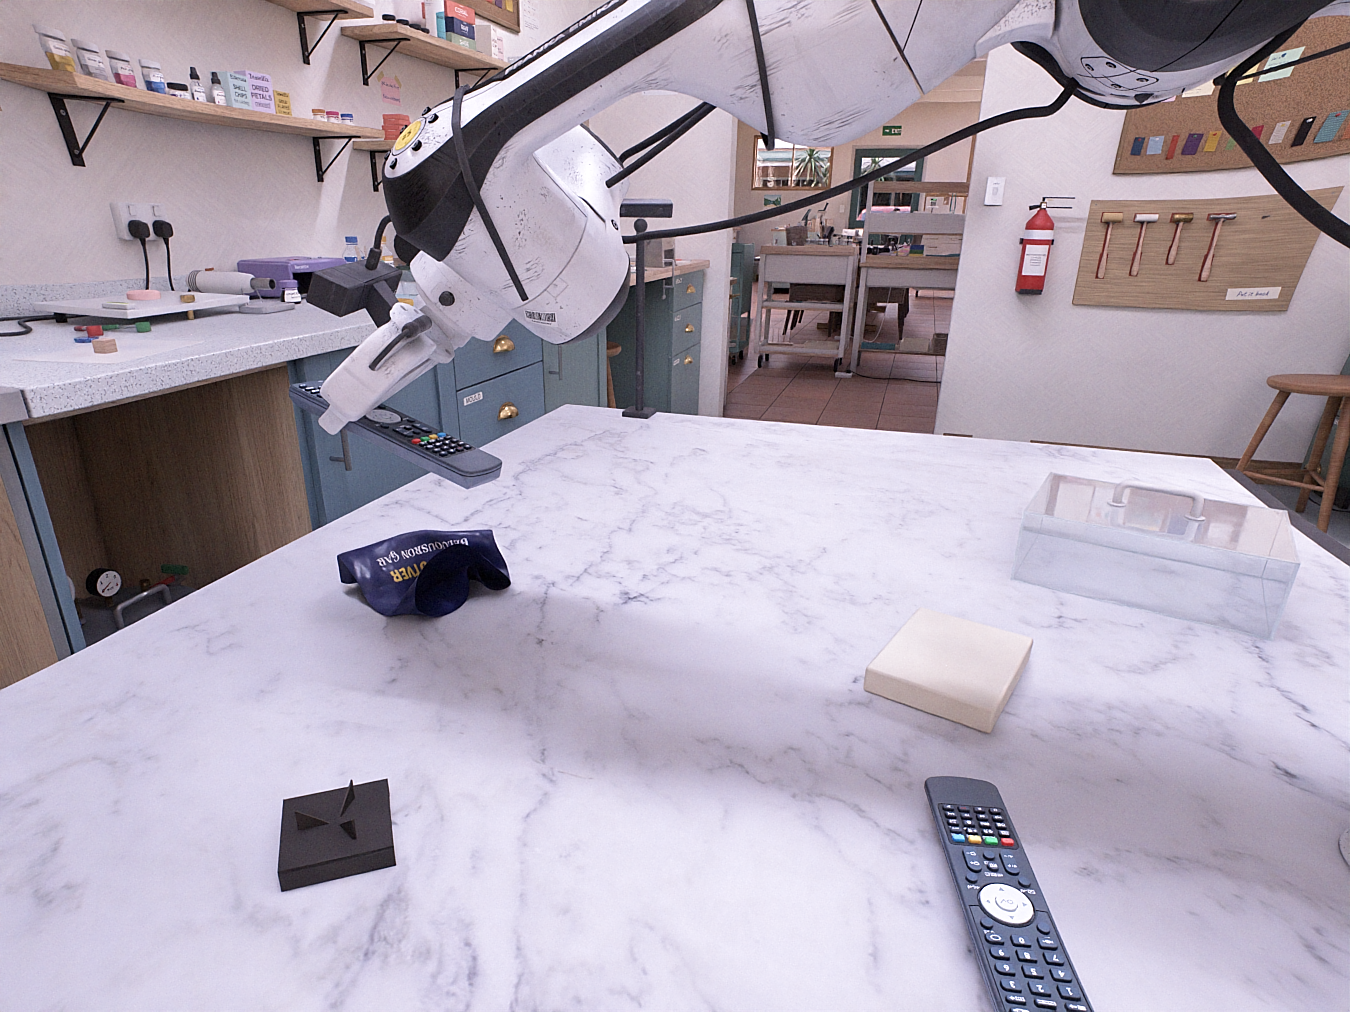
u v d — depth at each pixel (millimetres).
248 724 663
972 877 488
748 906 494
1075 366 3664
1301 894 517
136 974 448
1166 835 554
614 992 438
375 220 2527
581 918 485
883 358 6662
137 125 1741
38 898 499
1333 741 663
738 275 6033
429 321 630
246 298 1694
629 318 3664
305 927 475
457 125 473
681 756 629
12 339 1309
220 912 484
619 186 605
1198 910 497
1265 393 3466
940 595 904
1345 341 3336
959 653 735
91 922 480
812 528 1094
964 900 475
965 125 12724
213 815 562
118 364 1122
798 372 6064
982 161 3506
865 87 443
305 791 588
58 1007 437
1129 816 571
